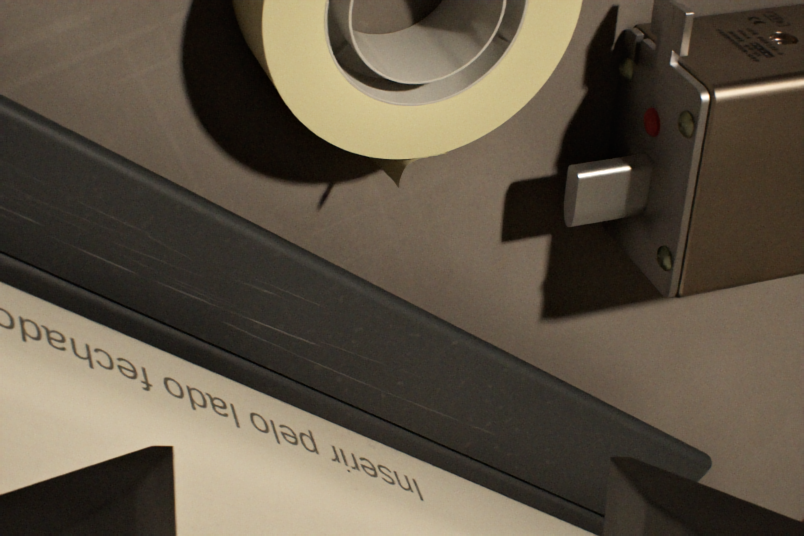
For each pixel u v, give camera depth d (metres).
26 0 0.236
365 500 0.242
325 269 0.248
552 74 0.280
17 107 0.213
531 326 0.313
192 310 0.242
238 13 0.246
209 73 0.254
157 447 0.107
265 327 0.249
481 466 0.286
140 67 0.249
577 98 0.285
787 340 0.344
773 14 0.286
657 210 0.280
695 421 0.348
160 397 0.221
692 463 0.308
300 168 0.271
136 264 0.233
